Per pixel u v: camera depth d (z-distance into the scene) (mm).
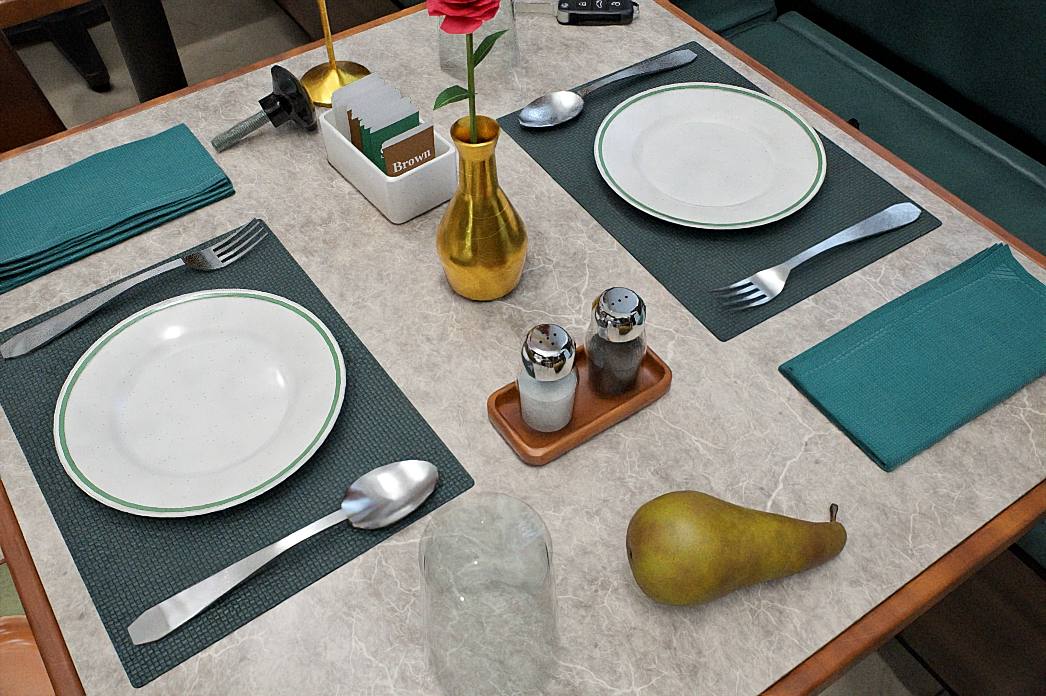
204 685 519
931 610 1132
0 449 618
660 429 622
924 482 595
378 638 534
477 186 631
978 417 626
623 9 918
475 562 563
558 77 871
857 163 787
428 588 553
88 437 605
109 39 2274
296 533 560
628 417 629
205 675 522
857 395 627
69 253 722
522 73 875
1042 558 926
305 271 717
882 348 651
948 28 1281
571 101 834
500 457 610
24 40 2226
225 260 724
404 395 640
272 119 800
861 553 564
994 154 1262
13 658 815
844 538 554
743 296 694
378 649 530
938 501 586
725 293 696
